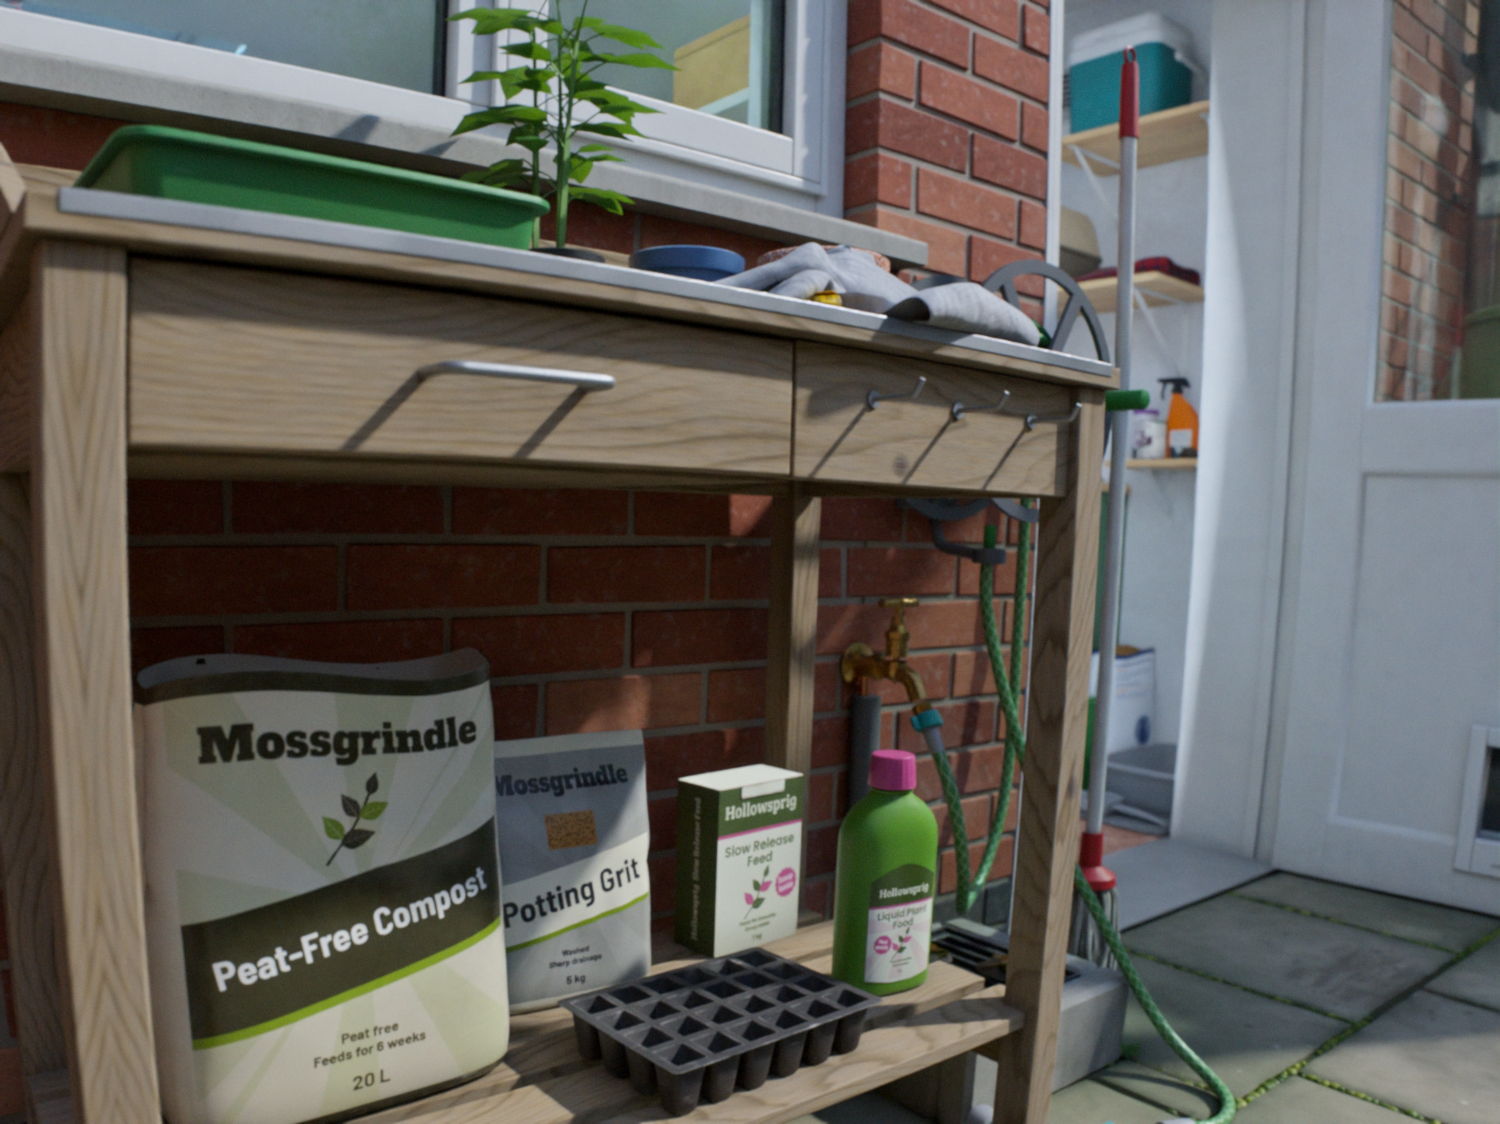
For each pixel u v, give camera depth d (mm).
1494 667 2019
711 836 1223
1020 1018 1094
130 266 549
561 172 965
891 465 890
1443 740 2094
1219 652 2486
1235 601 2447
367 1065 859
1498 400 1981
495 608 1203
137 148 641
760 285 958
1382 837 2179
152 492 979
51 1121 827
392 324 637
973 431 944
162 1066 802
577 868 1086
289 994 814
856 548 1501
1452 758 2083
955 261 1554
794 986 1038
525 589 1218
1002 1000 1128
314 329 610
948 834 1685
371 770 847
